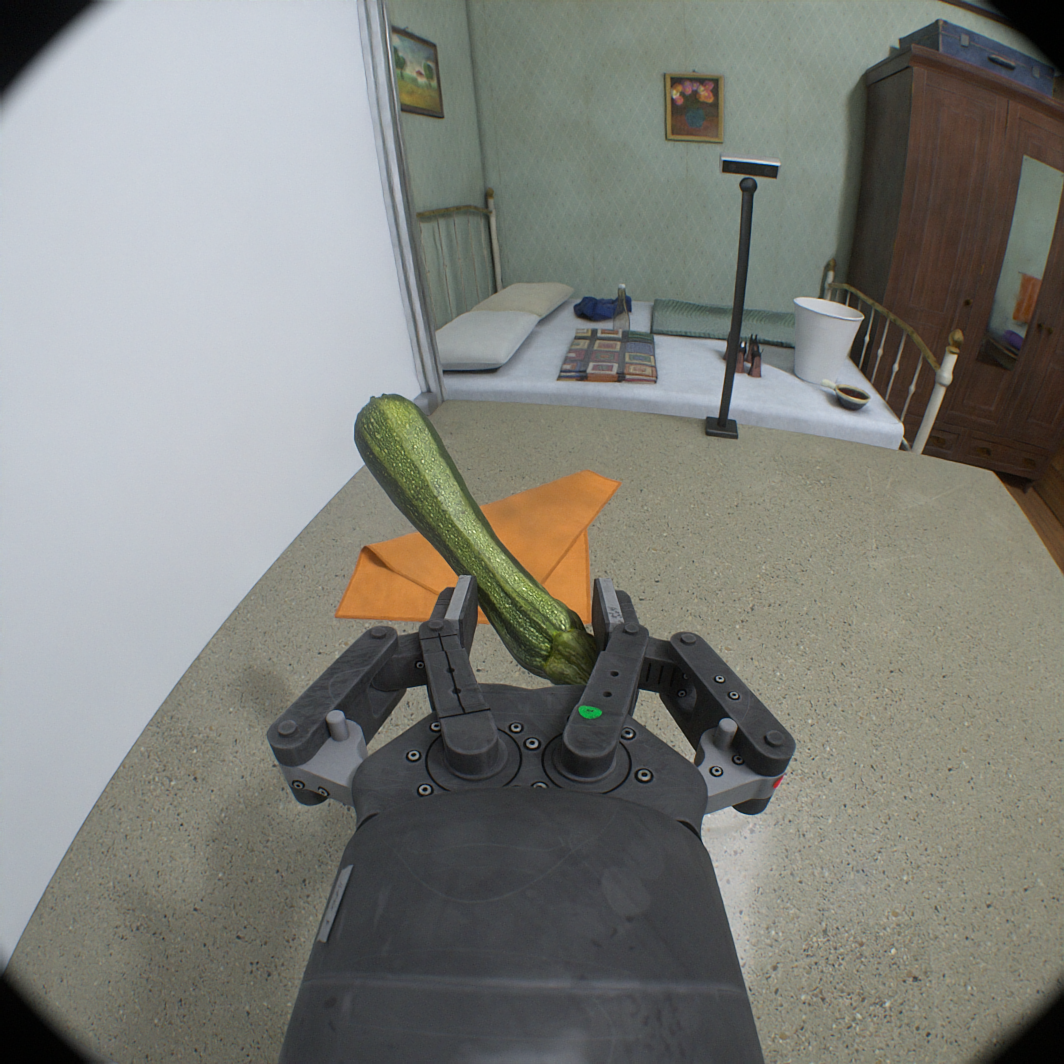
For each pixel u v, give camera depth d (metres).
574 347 1.714
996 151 0.920
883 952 0.209
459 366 1.598
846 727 0.370
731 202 1.946
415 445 0.200
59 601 0.302
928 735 0.342
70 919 0.215
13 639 0.251
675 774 0.094
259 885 0.289
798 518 0.607
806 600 0.495
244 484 0.540
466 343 1.576
